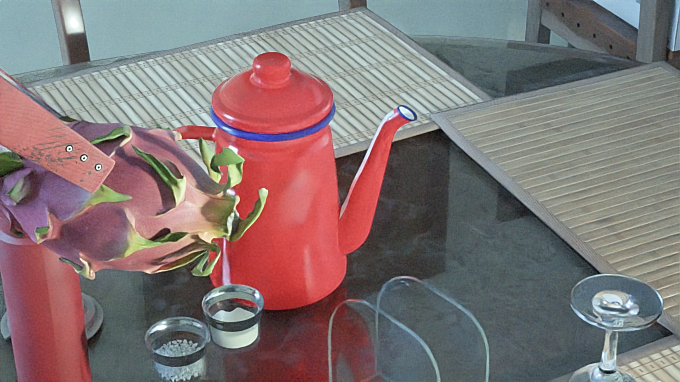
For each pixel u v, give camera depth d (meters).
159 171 0.639
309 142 1.086
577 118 1.425
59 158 0.608
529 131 1.402
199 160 1.352
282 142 1.073
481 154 1.363
